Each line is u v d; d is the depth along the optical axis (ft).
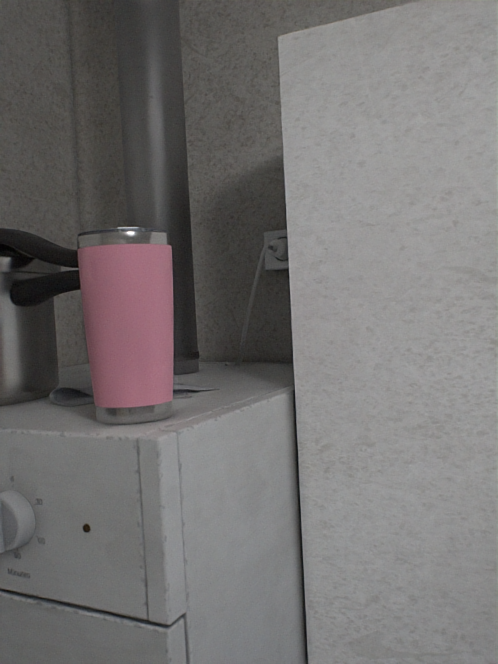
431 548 2.284
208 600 1.940
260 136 3.738
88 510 1.866
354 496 2.402
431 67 2.181
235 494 2.100
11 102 3.874
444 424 2.237
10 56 3.876
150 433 1.807
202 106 3.897
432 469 2.265
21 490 1.982
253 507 2.208
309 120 2.388
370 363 2.342
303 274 2.437
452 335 2.206
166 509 1.762
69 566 1.913
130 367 1.941
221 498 2.021
